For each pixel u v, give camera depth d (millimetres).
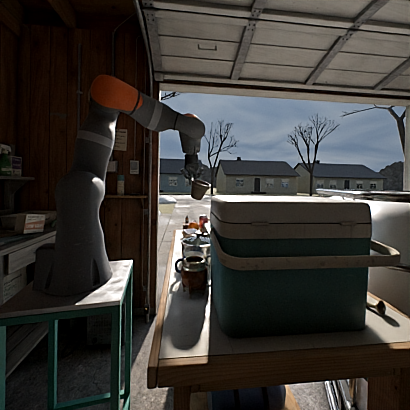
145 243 1798
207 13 1257
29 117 1692
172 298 614
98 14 1833
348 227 475
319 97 2042
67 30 1716
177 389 436
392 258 420
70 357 1358
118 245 1774
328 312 477
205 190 1097
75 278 713
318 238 469
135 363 1321
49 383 926
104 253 823
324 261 404
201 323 506
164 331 476
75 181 718
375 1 1153
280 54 1554
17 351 1132
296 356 412
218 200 533
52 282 706
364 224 479
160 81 1799
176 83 1814
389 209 721
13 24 1608
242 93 1984
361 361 425
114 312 670
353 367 423
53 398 931
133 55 1773
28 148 1693
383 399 533
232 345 438
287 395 948
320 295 474
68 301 662
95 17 1809
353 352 425
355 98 2028
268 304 461
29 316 615
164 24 1333
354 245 479
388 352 431
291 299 467
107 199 1762
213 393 805
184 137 992
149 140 1698
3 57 1546
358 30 1359
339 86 1852
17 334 1257
